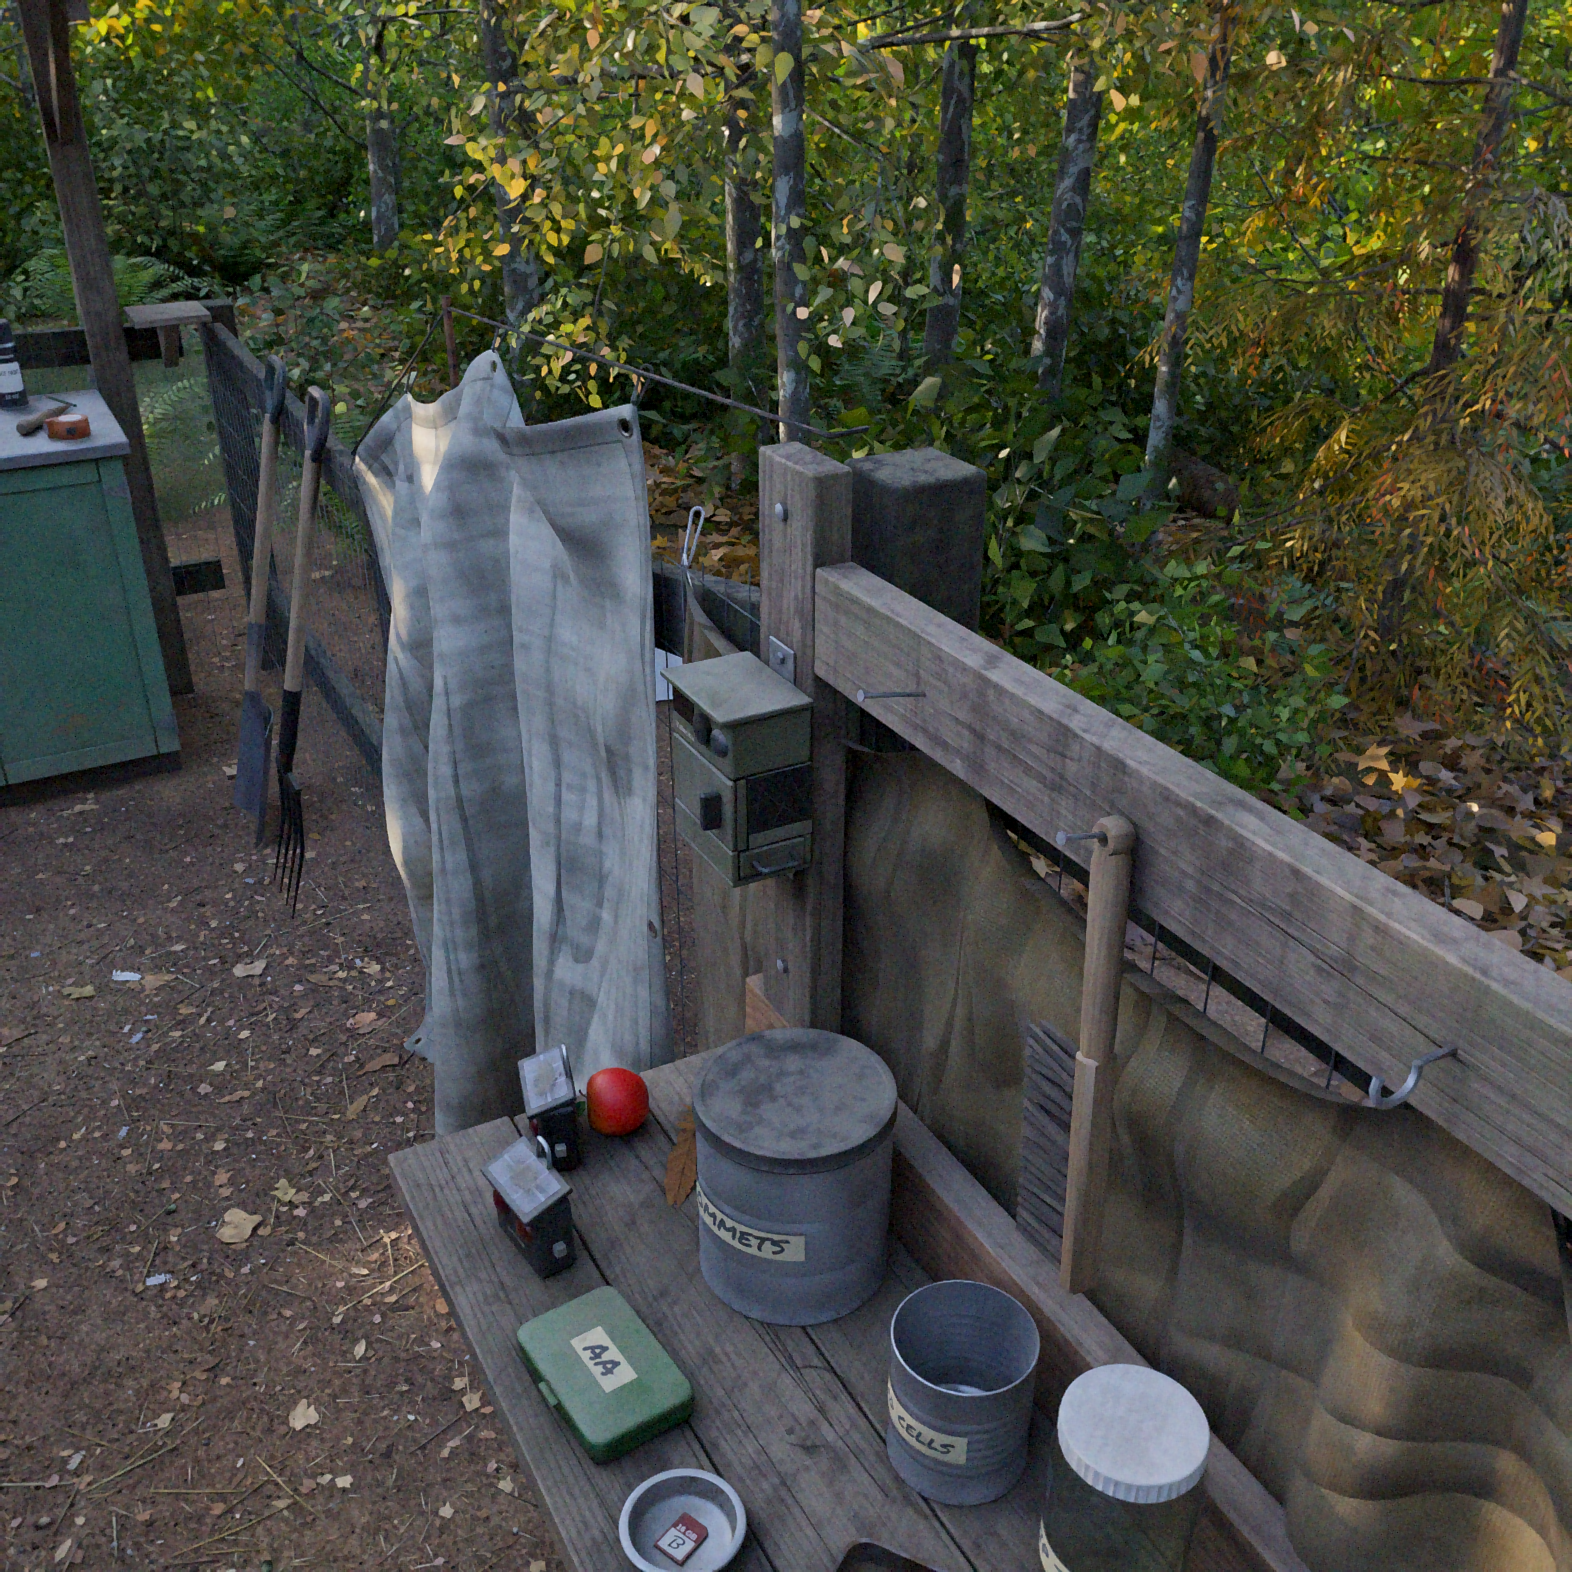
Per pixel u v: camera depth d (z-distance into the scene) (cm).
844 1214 117.2
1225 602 404.8
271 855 353.9
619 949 191.0
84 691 365.9
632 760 178.9
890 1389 107.7
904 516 119.4
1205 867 84.7
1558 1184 68.3
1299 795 415.8
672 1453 111.0
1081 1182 97.2
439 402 214.8
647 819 178.4
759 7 435.0
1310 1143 91.5
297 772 390.3
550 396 704.4
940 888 123.2
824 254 426.2
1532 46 486.4
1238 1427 103.4
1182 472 786.2
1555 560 659.8
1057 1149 99.8
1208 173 454.5
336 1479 207.5
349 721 343.6
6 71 1210.3
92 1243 246.4
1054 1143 100.3
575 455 164.7
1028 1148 103.2
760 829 124.0
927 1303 111.1
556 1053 138.8
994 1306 110.8
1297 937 79.5
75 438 346.3
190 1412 217.5
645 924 180.9
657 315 770.3
